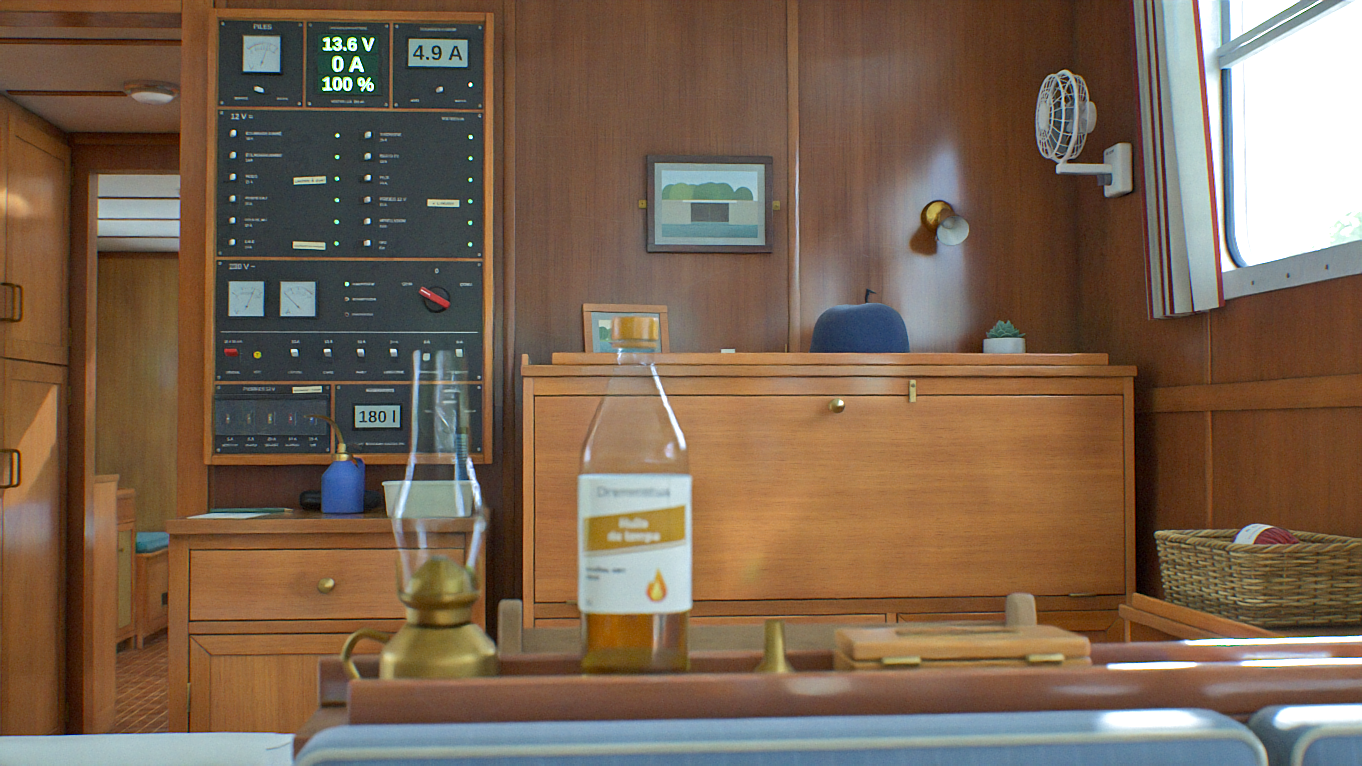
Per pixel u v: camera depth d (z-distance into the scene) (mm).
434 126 2885
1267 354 2225
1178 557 2006
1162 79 2436
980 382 2605
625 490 976
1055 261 3058
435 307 2861
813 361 2570
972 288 3041
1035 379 2614
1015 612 1132
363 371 2857
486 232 2879
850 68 3035
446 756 866
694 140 3002
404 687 942
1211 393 2406
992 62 3061
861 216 3026
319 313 2853
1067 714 943
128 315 7764
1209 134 2372
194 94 2910
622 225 2983
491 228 2880
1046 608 2601
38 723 4348
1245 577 1834
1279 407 2175
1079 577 2608
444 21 2891
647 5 3003
